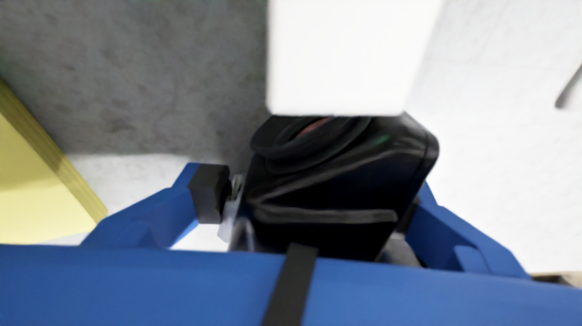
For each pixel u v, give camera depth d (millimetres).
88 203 126
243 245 102
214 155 131
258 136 107
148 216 88
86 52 103
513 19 120
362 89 53
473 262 75
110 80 108
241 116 122
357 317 55
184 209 99
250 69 113
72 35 100
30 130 109
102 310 56
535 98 141
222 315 55
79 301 58
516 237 198
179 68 109
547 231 198
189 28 103
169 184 135
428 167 80
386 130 82
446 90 131
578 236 205
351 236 90
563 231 200
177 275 61
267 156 93
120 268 63
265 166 108
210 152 129
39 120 113
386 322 55
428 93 131
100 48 103
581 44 130
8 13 96
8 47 100
